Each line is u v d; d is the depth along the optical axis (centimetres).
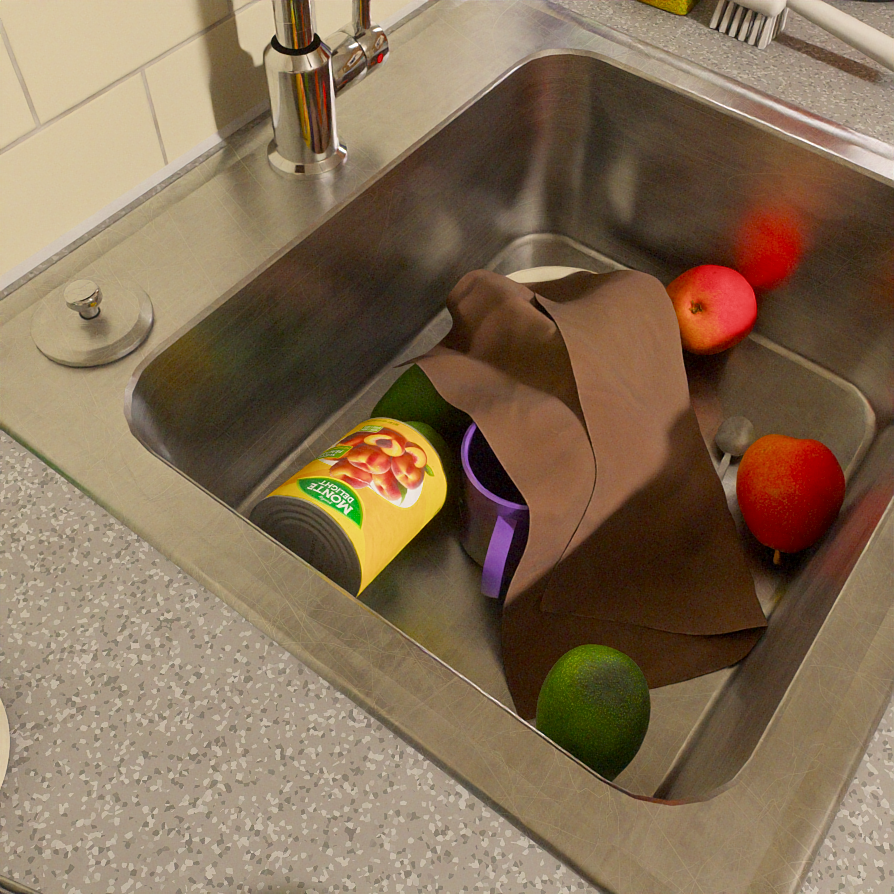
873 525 48.2
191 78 58.4
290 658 41.9
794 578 63.6
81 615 42.7
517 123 73.3
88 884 36.3
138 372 51.1
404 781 39.0
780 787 39.2
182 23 55.6
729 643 61.2
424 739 39.6
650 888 36.6
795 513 61.1
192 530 45.2
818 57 71.5
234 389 59.4
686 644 61.1
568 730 50.8
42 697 40.5
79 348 50.7
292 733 40.0
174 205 58.7
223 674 41.4
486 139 70.5
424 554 64.4
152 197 58.9
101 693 40.7
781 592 63.5
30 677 41.0
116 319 51.9
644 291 67.9
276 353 61.3
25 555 44.4
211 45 58.3
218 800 38.3
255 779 38.8
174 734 39.8
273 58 54.8
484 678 59.4
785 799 38.9
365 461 52.7
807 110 66.9
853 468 69.8
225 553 44.6
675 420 65.8
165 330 52.6
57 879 36.3
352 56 58.4
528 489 56.0
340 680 41.1
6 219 52.5
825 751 40.1
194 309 53.6
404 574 63.5
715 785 42.5
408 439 55.5
